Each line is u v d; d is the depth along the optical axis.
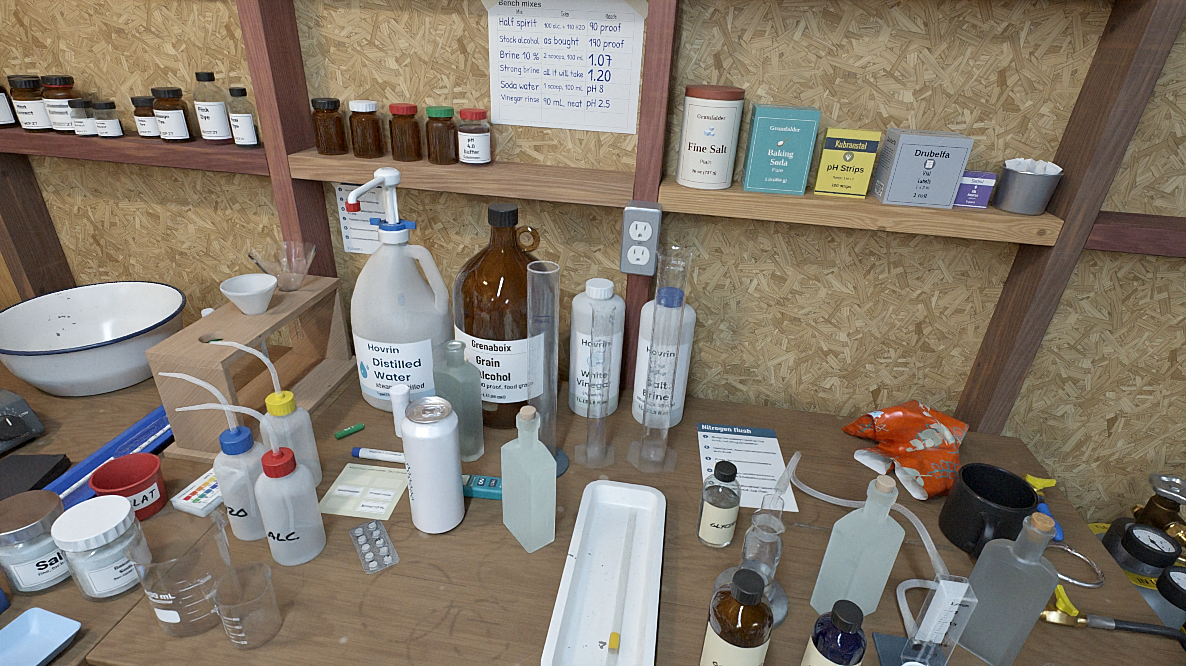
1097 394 1.049
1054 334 1.014
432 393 0.981
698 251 1.045
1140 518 0.907
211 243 1.194
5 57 1.085
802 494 0.861
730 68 0.909
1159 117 0.852
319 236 1.106
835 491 0.870
